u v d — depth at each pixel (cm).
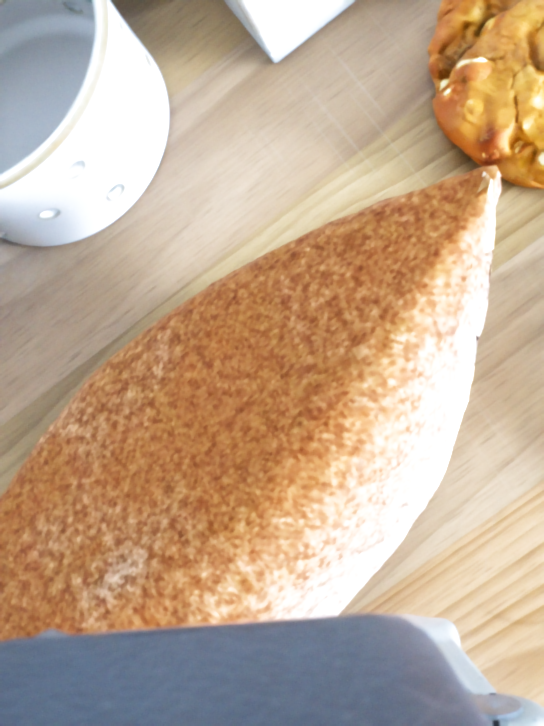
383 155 37.7
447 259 27.0
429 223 27.6
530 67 33.7
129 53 36.2
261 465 27.4
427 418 28.0
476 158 35.9
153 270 39.4
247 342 29.3
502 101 34.1
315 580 28.2
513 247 35.8
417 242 27.5
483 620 33.7
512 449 34.5
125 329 39.2
